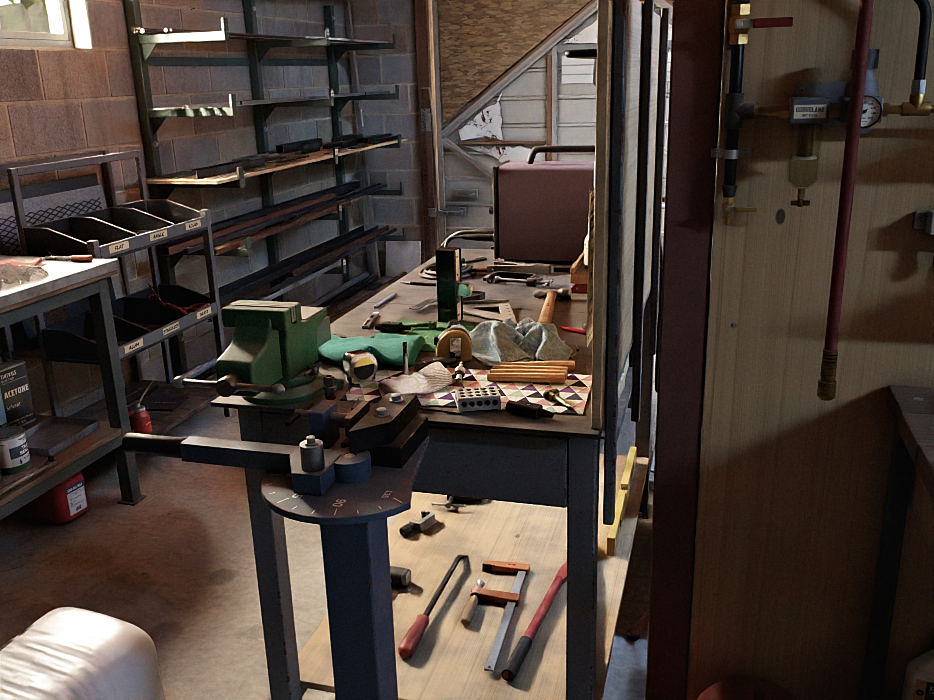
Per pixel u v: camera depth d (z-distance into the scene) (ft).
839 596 5.808
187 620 8.153
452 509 8.585
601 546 7.843
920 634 5.732
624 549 7.783
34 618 8.250
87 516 10.168
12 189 10.052
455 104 20.279
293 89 17.783
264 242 16.972
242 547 9.398
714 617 6.107
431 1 19.910
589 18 19.030
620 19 4.231
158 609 8.336
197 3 14.394
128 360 13.201
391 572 7.288
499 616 6.876
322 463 4.146
